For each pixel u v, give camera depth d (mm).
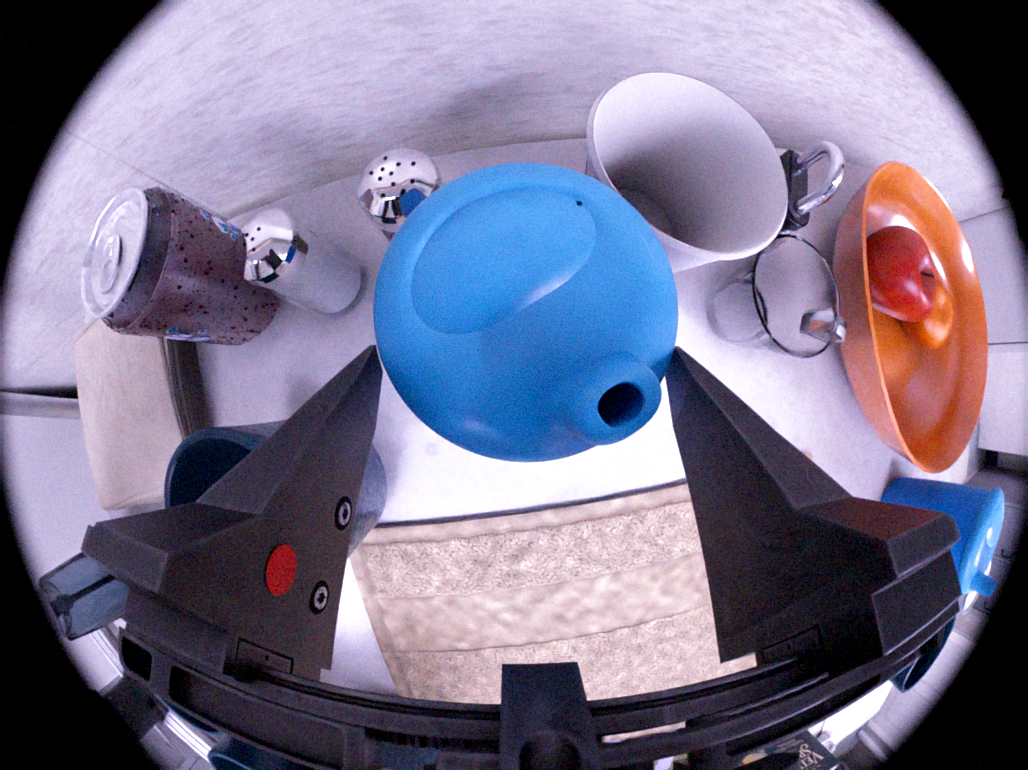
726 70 174
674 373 102
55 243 137
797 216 161
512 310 94
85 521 513
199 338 159
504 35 149
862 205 154
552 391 92
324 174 249
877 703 241
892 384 222
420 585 217
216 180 201
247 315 178
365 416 95
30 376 339
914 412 209
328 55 134
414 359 94
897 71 109
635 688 223
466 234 91
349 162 243
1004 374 808
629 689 223
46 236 120
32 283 149
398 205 133
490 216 91
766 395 224
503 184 93
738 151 139
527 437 95
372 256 216
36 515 335
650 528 220
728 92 198
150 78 83
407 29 132
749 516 70
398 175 129
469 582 218
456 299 92
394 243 96
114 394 183
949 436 177
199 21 71
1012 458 796
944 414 193
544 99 212
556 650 220
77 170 98
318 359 217
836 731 239
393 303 94
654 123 152
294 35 111
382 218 137
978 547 105
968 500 132
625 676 222
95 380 182
